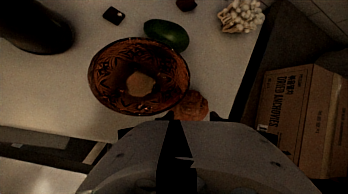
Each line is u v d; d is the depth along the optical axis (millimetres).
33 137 244
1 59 219
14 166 276
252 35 427
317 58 564
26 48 213
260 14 332
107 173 52
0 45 219
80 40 259
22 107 228
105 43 275
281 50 479
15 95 225
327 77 356
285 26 489
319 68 342
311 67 335
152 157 59
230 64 393
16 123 225
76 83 256
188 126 105
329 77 360
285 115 355
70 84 252
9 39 181
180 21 337
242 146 70
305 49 533
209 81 366
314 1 480
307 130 319
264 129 391
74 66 255
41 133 249
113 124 278
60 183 303
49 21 189
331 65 501
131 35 293
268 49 454
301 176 51
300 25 523
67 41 235
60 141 259
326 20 535
